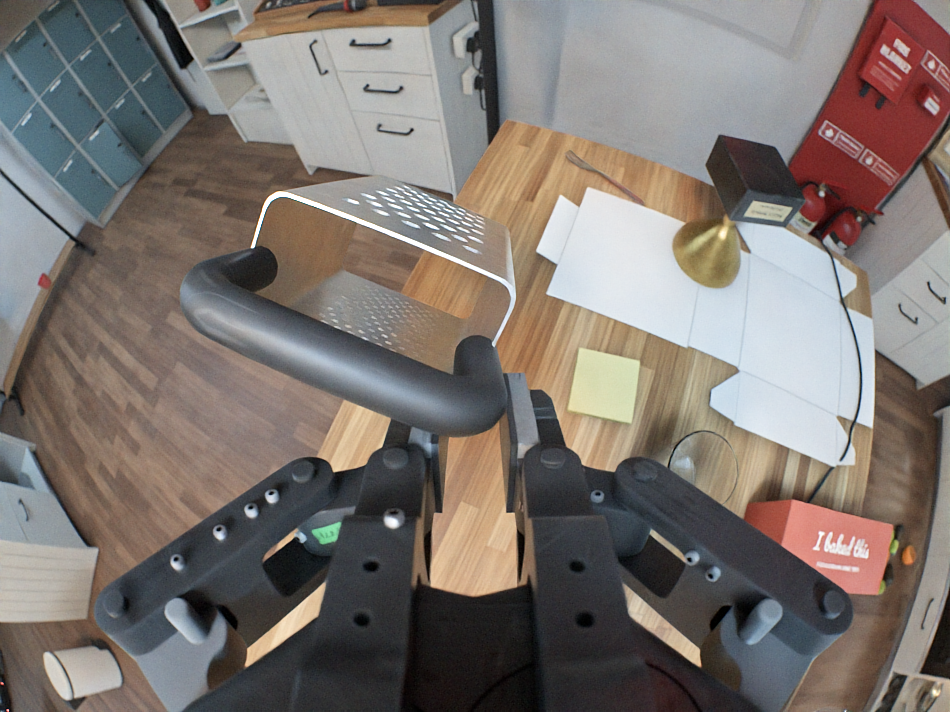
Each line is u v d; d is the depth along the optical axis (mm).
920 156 679
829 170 1020
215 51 1493
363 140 1504
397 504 68
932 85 375
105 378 1596
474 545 407
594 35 1189
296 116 1471
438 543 411
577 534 56
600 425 441
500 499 423
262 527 61
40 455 1470
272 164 1973
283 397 1468
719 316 472
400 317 240
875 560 249
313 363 78
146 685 997
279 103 1412
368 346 83
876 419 1181
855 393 403
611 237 525
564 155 590
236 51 1483
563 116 1658
